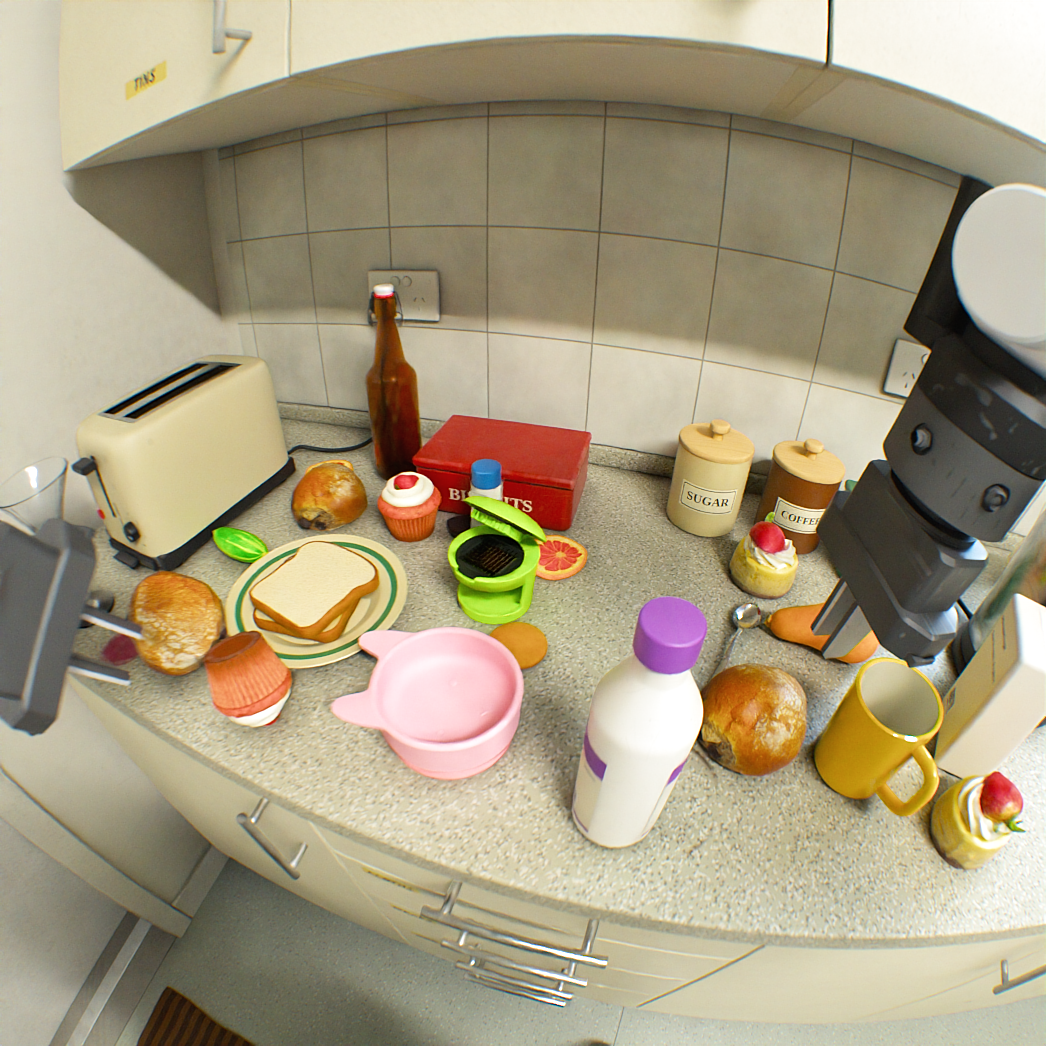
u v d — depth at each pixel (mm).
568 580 584
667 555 622
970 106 204
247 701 374
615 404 737
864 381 606
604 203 587
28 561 191
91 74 328
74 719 636
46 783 565
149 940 802
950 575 218
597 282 648
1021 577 382
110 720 588
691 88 387
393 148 606
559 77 398
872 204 482
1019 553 399
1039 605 328
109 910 782
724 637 516
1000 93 187
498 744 378
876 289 537
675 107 494
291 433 867
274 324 817
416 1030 765
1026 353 156
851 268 535
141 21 289
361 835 350
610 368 709
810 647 502
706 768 396
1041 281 125
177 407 518
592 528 663
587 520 676
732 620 535
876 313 553
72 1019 555
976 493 191
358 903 680
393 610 513
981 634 430
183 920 847
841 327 580
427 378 798
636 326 666
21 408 499
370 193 651
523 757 407
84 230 514
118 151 420
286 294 778
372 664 479
